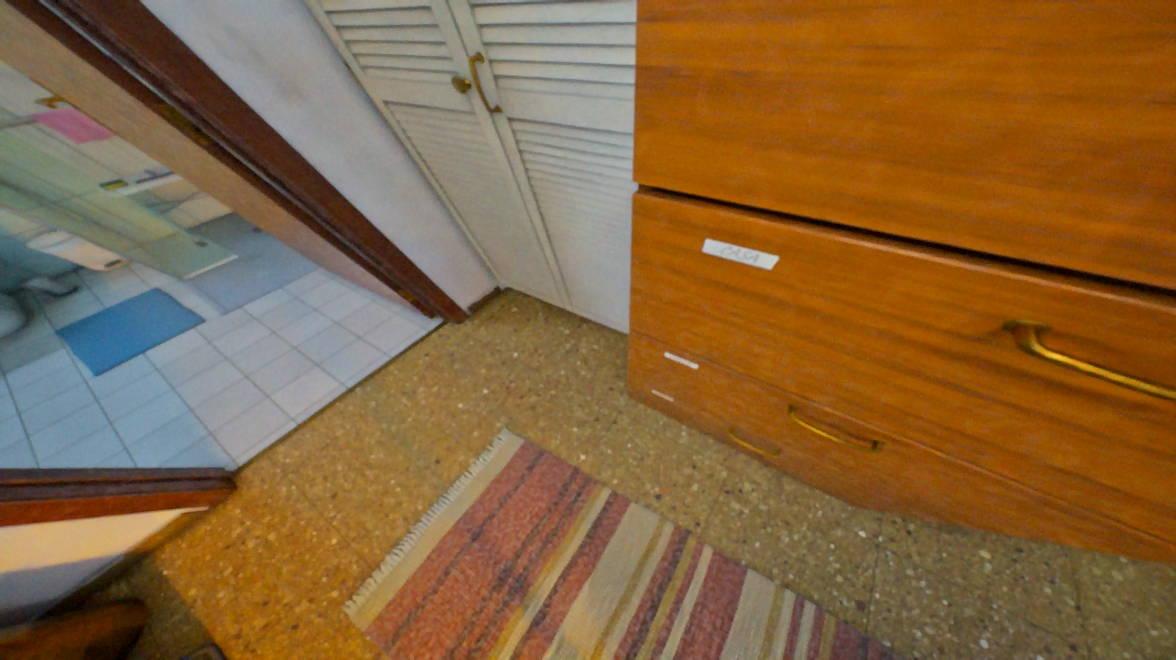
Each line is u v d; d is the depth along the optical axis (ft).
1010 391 0.804
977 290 0.629
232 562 2.814
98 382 4.268
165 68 1.671
